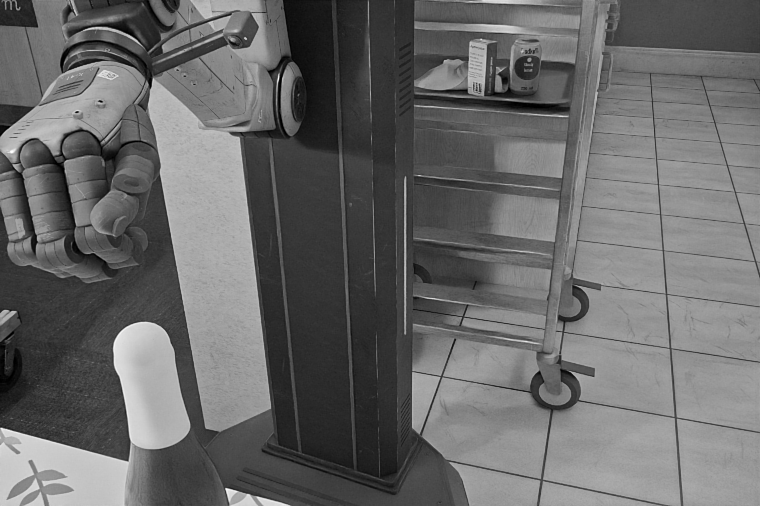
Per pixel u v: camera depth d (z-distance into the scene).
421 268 2.252
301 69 0.973
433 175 1.664
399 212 1.059
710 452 1.710
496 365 2.010
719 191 2.995
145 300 2.333
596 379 1.951
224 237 1.501
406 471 1.315
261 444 1.391
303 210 1.081
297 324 1.195
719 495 1.596
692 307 2.247
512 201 2.231
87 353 2.089
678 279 2.393
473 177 1.650
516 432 1.778
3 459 0.690
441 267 2.418
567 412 1.838
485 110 1.550
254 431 1.422
